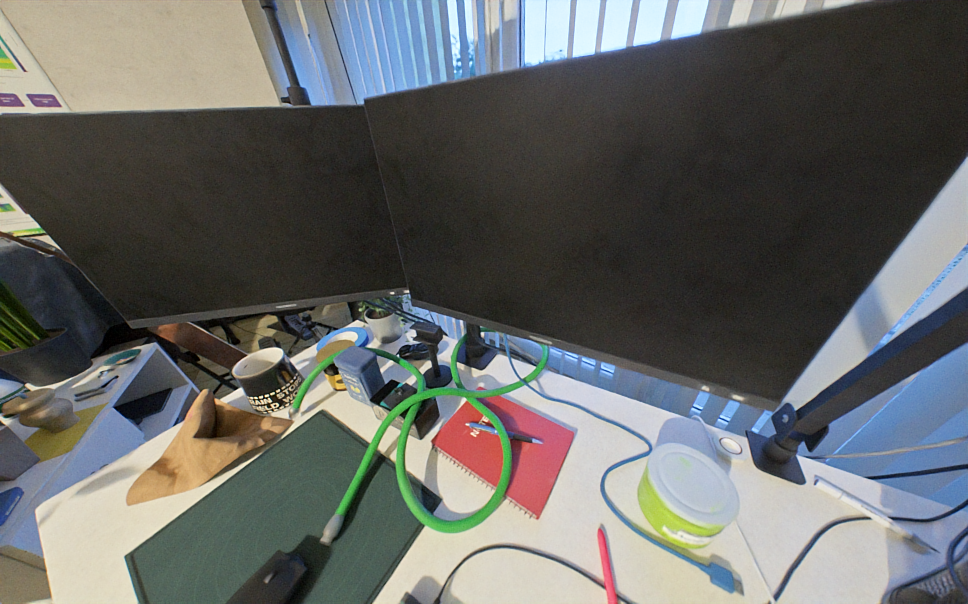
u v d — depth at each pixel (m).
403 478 0.388
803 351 0.250
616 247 0.287
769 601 0.297
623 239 0.280
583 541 0.349
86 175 0.382
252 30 1.742
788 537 0.343
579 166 0.268
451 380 0.600
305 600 0.312
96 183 0.388
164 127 0.372
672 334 0.302
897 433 0.694
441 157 0.339
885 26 0.157
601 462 0.434
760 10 0.545
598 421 0.498
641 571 0.323
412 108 0.327
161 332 1.221
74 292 1.412
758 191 0.215
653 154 0.236
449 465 0.441
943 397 0.619
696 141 0.219
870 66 0.165
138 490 0.413
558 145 0.269
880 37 0.159
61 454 0.705
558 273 0.336
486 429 0.470
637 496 0.387
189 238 0.443
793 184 0.204
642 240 0.272
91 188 0.390
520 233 0.335
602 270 0.307
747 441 0.453
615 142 0.245
